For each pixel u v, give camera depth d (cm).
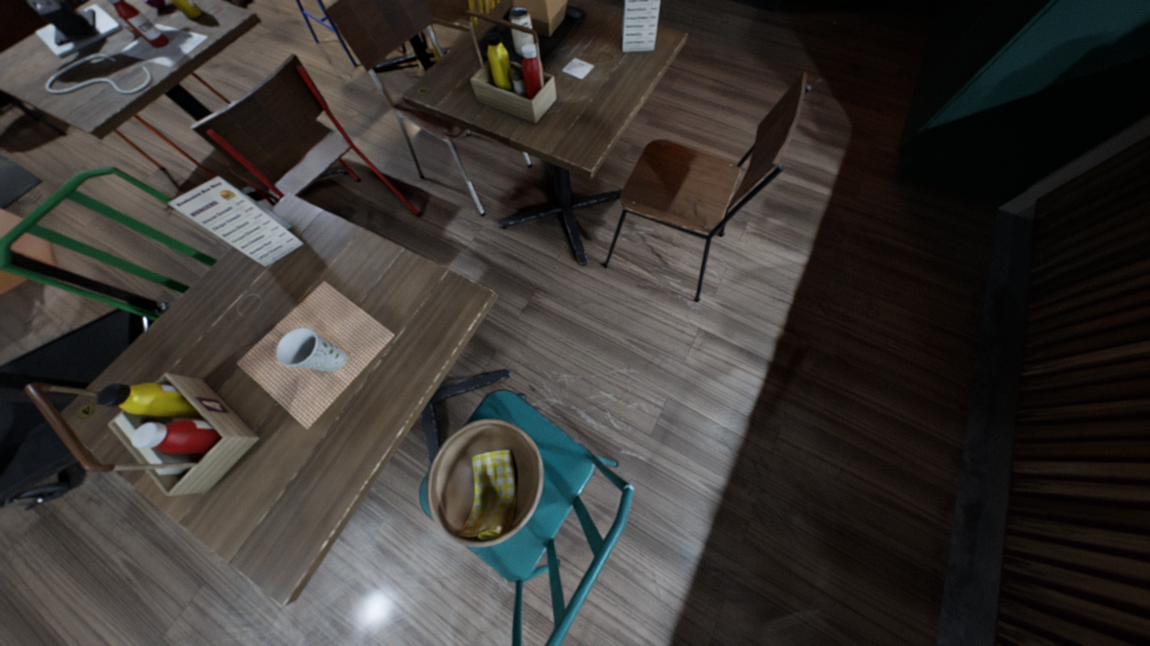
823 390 144.1
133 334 141.9
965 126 155.5
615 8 249.9
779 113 106.2
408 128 209.9
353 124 212.7
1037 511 108.5
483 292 82.2
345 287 83.9
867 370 146.7
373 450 69.5
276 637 118.6
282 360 66.3
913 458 133.5
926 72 189.7
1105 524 94.9
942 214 175.1
